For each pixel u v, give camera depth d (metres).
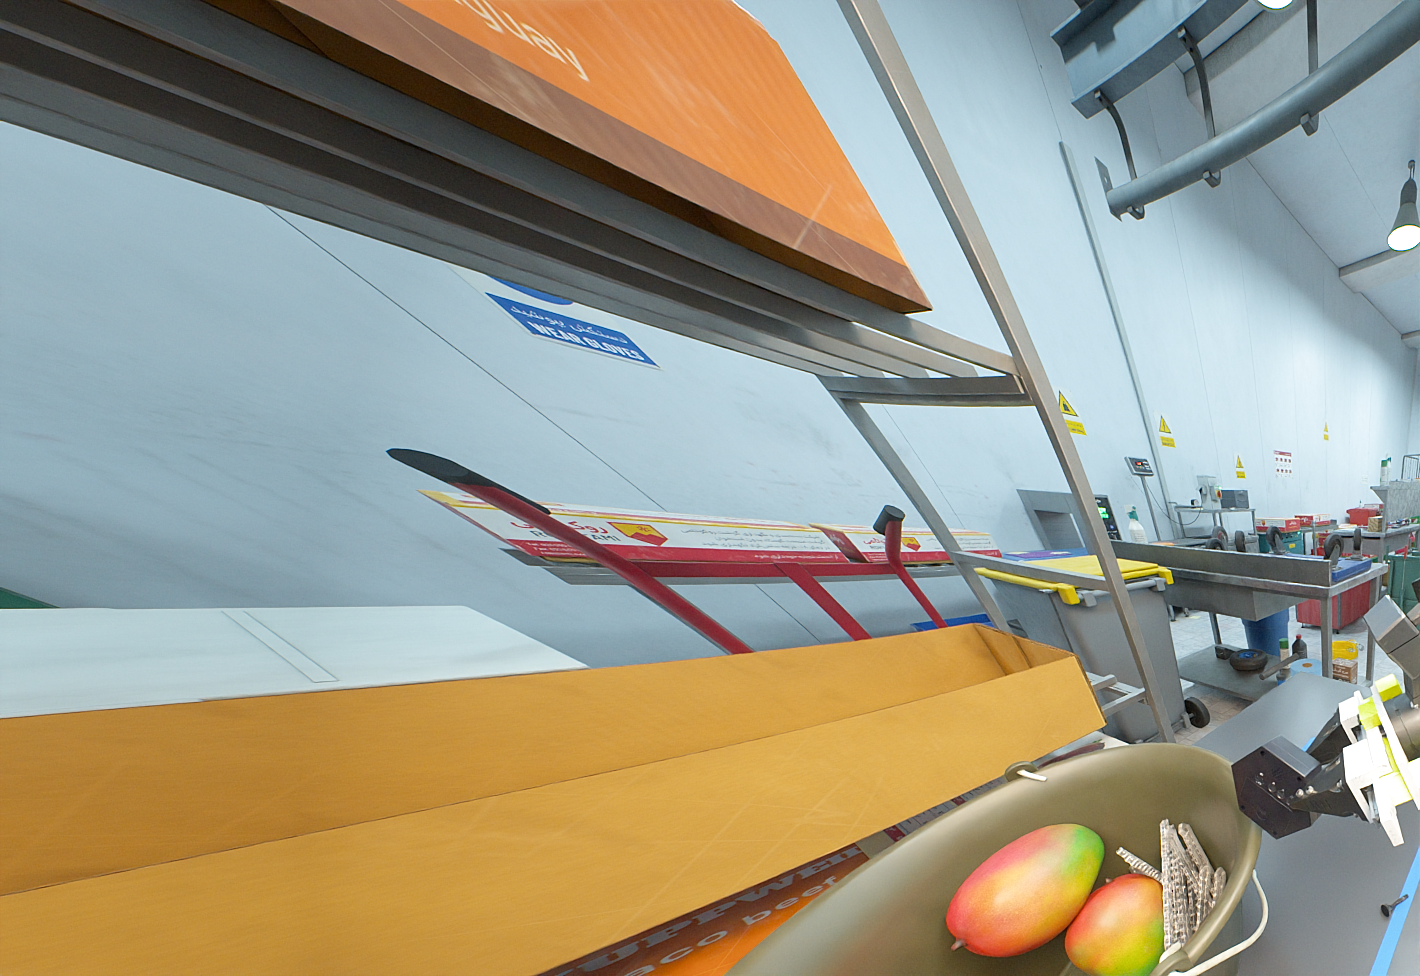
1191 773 0.439
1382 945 0.467
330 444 2.011
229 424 1.950
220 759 0.531
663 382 2.294
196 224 1.911
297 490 2.001
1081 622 1.445
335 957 0.391
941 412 2.889
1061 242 3.290
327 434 2.007
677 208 0.606
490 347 2.109
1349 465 7.739
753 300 0.541
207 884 0.364
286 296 1.963
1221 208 4.337
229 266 1.930
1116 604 0.782
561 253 0.559
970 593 3.171
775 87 0.428
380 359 2.028
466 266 0.681
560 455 2.193
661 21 0.400
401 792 0.570
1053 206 3.240
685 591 2.402
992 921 0.323
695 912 0.604
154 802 0.526
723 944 0.563
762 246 0.591
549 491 2.193
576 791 0.413
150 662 0.811
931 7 2.810
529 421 2.156
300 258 1.968
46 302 1.851
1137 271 3.739
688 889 0.464
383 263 2.021
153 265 1.893
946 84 2.844
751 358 2.419
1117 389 3.737
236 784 0.537
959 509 3.027
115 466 1.904
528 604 2.216
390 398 2.041
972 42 2.925
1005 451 3.168
